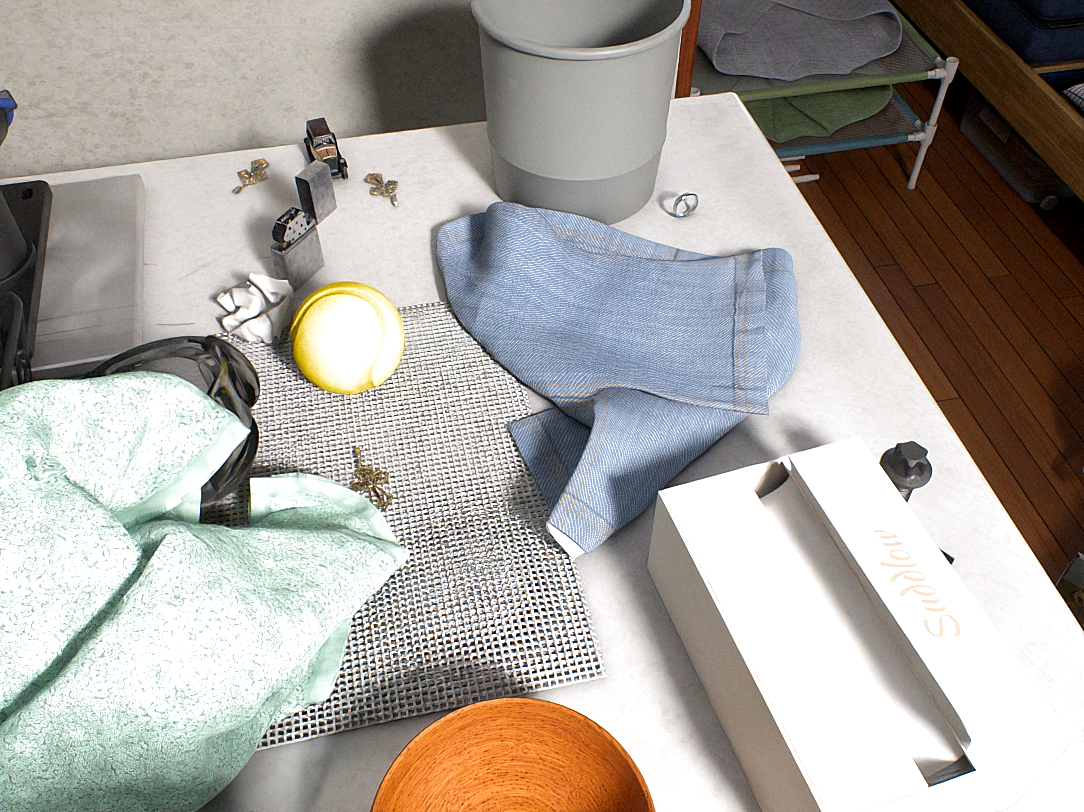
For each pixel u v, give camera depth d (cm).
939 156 252.4
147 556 45.7
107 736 42.0
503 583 54.3
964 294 218.2
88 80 96.7
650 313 69.1
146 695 41.9
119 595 44.1
